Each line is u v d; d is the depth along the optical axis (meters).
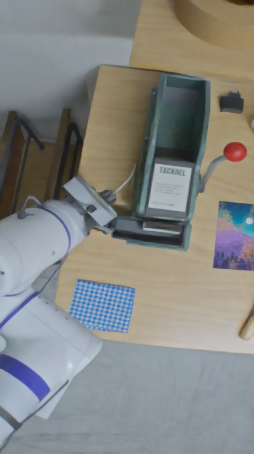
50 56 0.961
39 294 0.627
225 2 0.438
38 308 0.600
